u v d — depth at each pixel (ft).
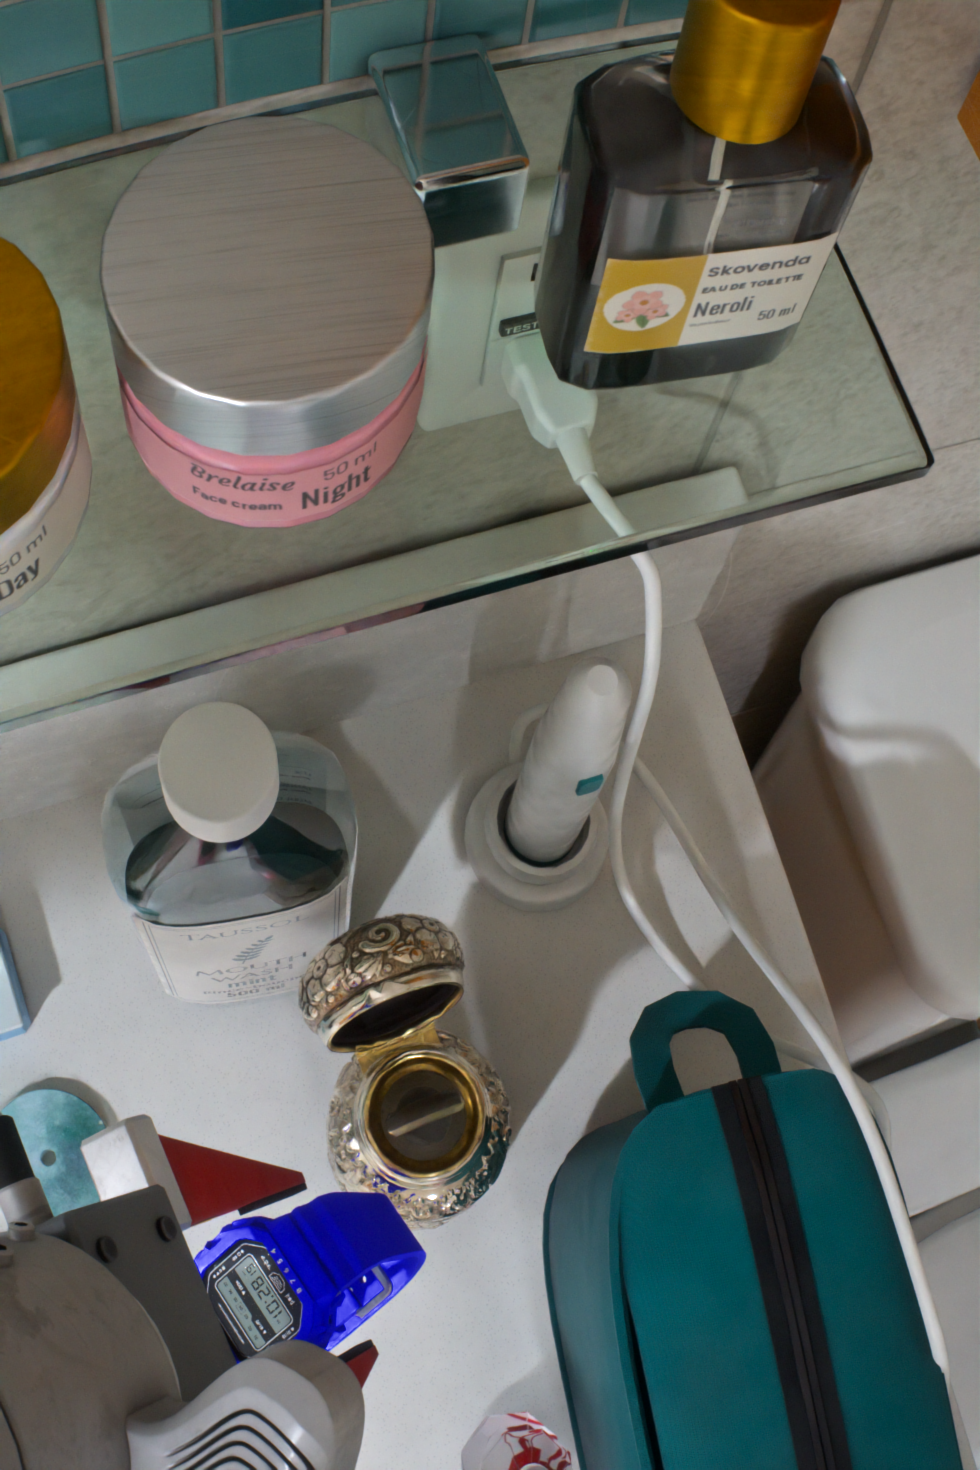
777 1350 1.625
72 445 0.987
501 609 2.097
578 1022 2.179
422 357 1.027
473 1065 1.901
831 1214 1.685
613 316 1.033
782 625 2.803
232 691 2.053
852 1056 3.149
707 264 0.994
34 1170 2.033
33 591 1.036
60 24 1.059
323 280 0.957
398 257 0.966
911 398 2.104
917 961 2.469
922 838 2.501
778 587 2.618
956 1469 1.619
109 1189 1.330
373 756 2.276
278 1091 2.118
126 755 2.131
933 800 2.518
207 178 0.975
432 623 2.065
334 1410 0.970
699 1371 1.626
